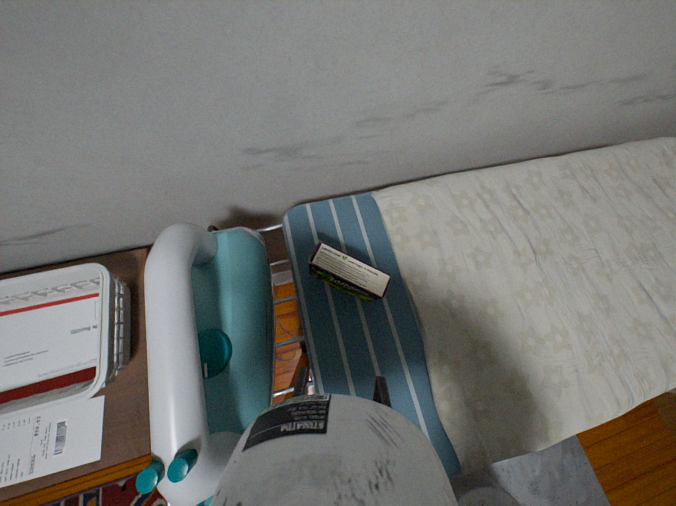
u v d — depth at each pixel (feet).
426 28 0.673
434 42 0.718
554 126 1.371
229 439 0.601
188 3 0.502
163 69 0.606
